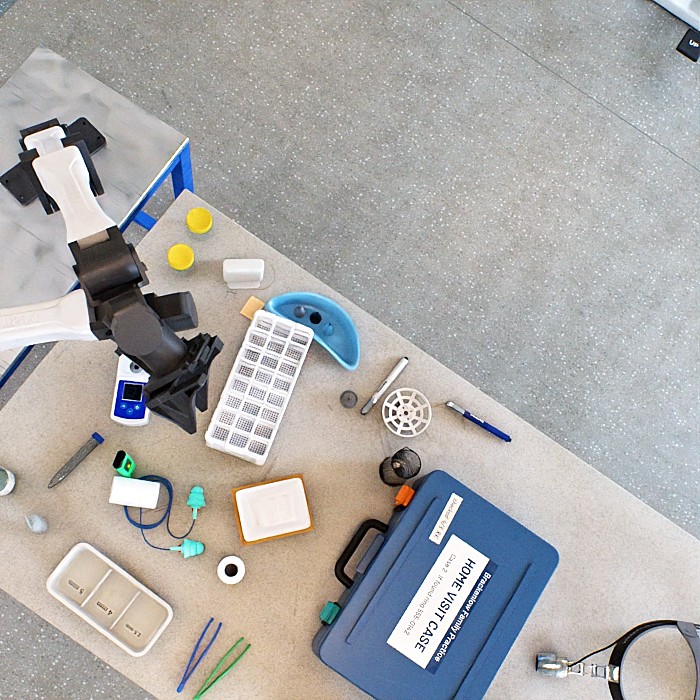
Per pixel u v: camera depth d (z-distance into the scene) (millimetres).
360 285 2459
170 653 1403
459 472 1546
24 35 2501
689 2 2812
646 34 2817
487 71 2695
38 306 1183
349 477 1516
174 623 1415
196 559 1445
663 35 2825
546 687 1475
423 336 2448
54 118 1476
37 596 1395
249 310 1558
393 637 1339
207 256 1578
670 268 2616
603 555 1546
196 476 1478
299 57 2612
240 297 1568
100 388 1492
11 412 1461
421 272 2496
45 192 1249
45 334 1183
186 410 1167
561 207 2614
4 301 1519
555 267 2561
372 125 2591
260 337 1548
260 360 1473
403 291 2473
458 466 1549
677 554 1567
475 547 1392
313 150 2542
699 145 2740
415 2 2720
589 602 1522
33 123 1608
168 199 2440
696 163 2722
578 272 2568
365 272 2471
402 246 2507
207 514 1465
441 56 2684
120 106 1642
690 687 1510
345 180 2533
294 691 1416
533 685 1473
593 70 2752
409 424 1548
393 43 2671
